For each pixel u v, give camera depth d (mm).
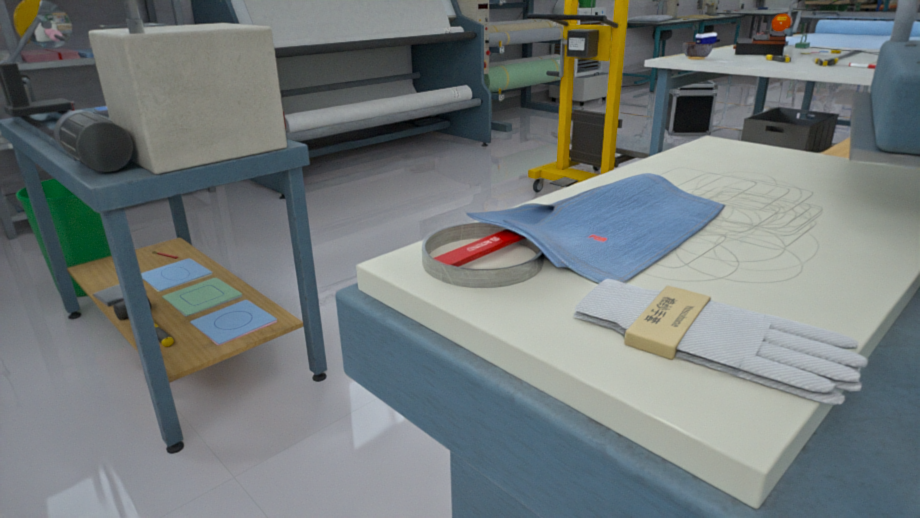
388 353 597
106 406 1914
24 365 2133
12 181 3571
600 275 590
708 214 739
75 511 1529
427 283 589
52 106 2057
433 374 549
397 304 596
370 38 4040
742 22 9741
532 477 487
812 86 4577
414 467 1650
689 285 576
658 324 486
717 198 806
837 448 415
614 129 3402
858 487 383
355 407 1890
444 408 552
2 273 2839
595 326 510
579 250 636
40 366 2126
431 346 544
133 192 1425
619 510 425
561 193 836
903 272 594
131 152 1471
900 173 896
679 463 399
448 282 588
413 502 1538
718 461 376
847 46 3472
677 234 683
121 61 1376
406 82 5182
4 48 3372
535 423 464
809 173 903
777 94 6949
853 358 441
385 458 1683
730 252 645
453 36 4460
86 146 1401
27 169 2180
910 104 615
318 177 4197
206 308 2037
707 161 973
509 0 5983
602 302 524
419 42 4264
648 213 739
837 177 883
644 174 831
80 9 3565
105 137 1423
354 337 640
